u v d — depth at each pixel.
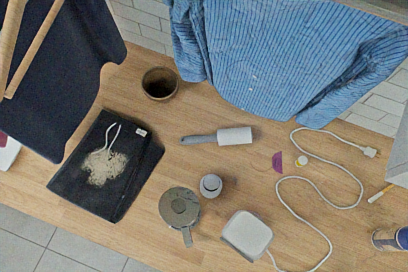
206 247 1.181
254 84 1.128
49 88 0.942
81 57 1.040
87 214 1.208
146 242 1.185
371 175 1.241
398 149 0.676
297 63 0.911
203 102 1.308
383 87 1.020
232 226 0.935
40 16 0.789
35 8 0.765
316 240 1.187
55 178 1.206
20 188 1.229
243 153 1.261
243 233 0.930
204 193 1.153
